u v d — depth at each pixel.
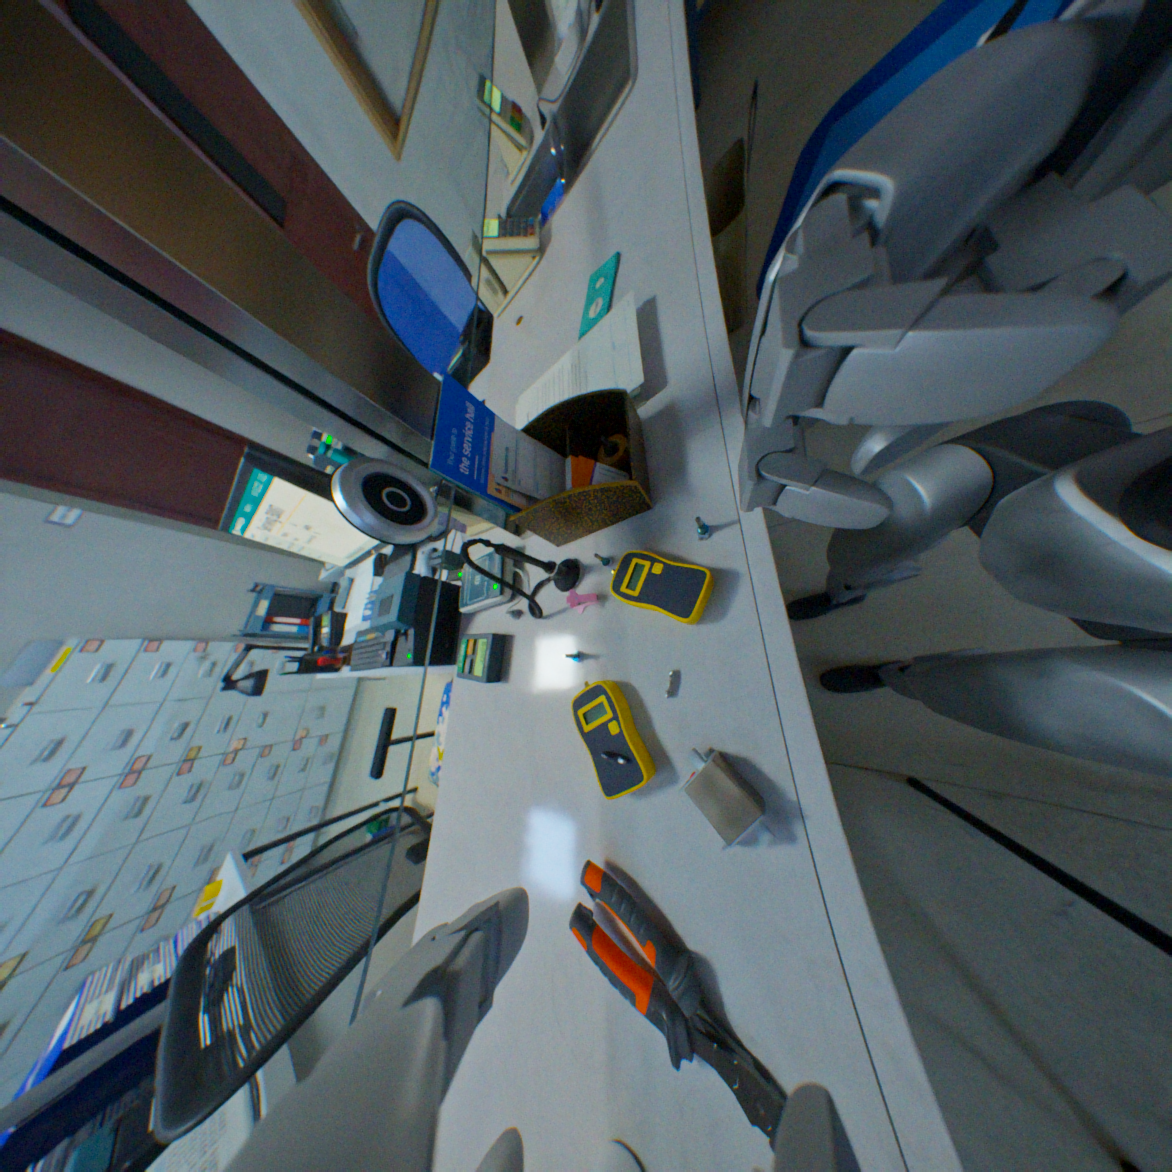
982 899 0.617
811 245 0.091
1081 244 0.090
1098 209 0.091
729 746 0.256
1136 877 0.557
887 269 0.083
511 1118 0.303
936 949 0.635
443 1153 0.337
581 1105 0.269
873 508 0.115
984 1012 0.603
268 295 0.219
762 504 0.148
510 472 0.368
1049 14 0.544
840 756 0.756
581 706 0.329
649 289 0.471
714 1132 0.220
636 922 0.250
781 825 0.225
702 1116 0.224
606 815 0.309
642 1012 0.236
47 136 0.172
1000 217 0.101
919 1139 0.178
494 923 0.118
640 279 0.490
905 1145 0.180
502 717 0.444
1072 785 0.593
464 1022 0.089
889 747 0.713
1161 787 0.560
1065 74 0.086
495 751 0.436
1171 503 0.181
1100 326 0.062
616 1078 0.258
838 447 0.922
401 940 0.839
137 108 0.198
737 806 0.220
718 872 0.242
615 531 0.396
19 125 0.168
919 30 0.657
